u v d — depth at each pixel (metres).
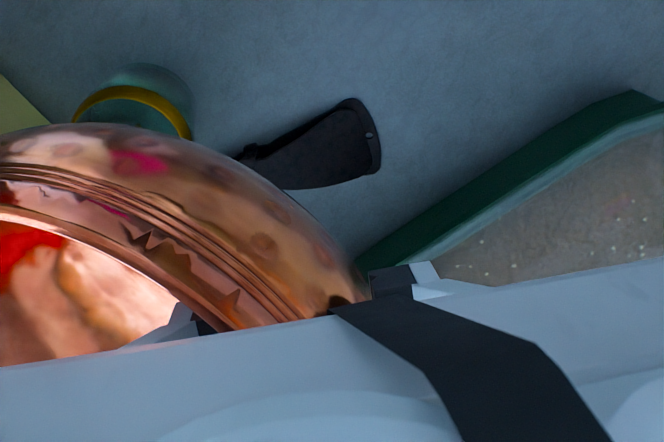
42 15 0.457
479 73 0.480
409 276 0.177
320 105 0.494
